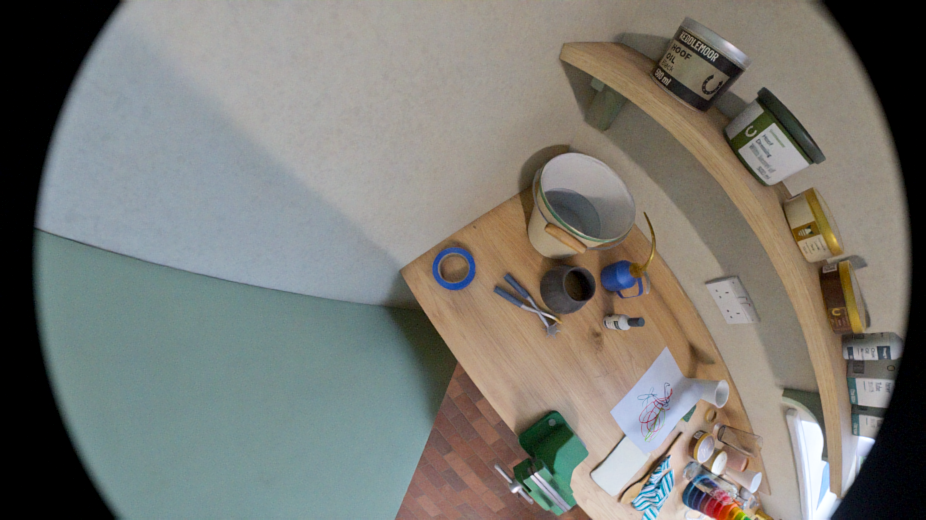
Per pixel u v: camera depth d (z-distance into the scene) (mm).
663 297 449
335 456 156
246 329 157
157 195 58
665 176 305
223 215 116
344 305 416
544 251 472
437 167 279
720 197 221
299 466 113
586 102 331
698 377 378
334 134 145
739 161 114
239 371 123
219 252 134
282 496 78
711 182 225
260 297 202
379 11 80
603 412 380
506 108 246
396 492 177
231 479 56
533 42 161
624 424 364
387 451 228
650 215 390
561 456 295
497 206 547
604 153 405
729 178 118
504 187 475
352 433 203
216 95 57
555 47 178
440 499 927
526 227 527
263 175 124
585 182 408
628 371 406
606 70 162
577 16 141
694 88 116
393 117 170
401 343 579
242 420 97
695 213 283
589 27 161
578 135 435
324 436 164
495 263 499
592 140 410
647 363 408
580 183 418
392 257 422
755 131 86
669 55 116
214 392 88
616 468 321
